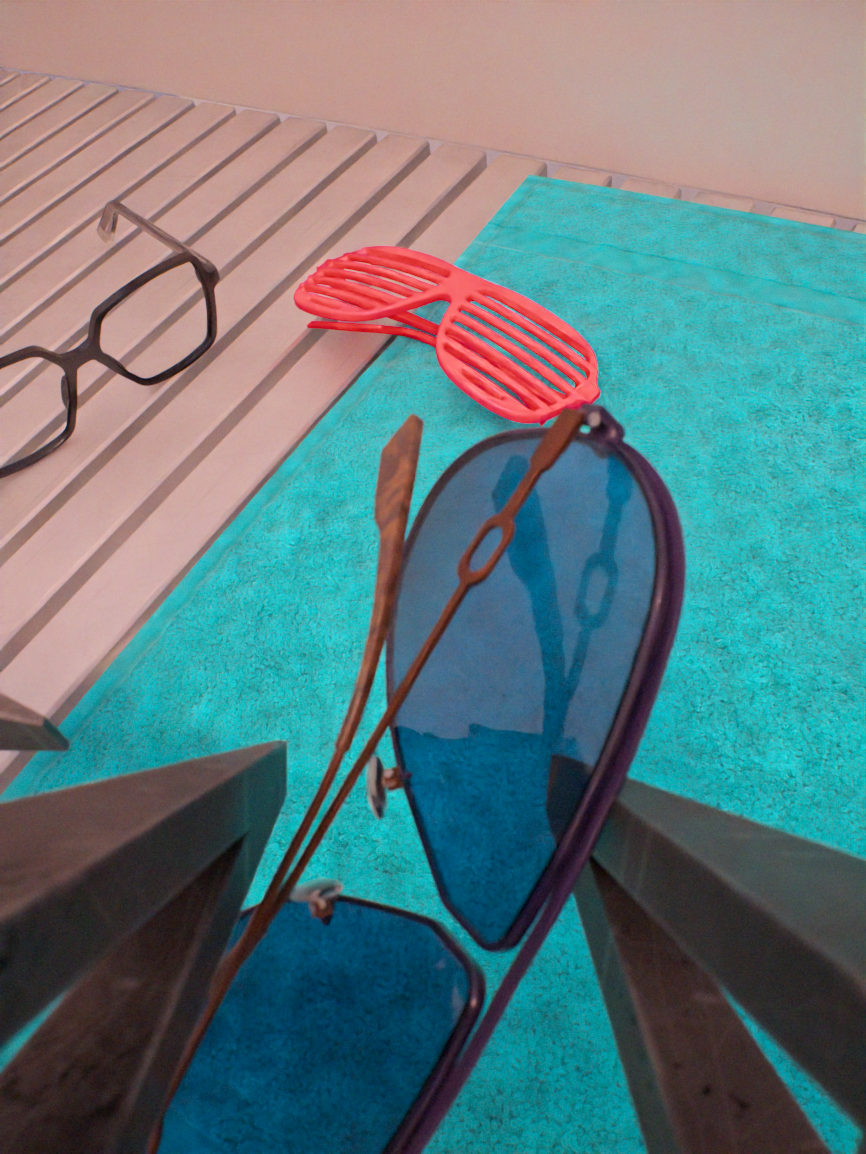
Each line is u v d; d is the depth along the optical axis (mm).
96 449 330
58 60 562
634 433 293
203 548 295
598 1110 176
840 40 309
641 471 103
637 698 95
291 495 296
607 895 98
